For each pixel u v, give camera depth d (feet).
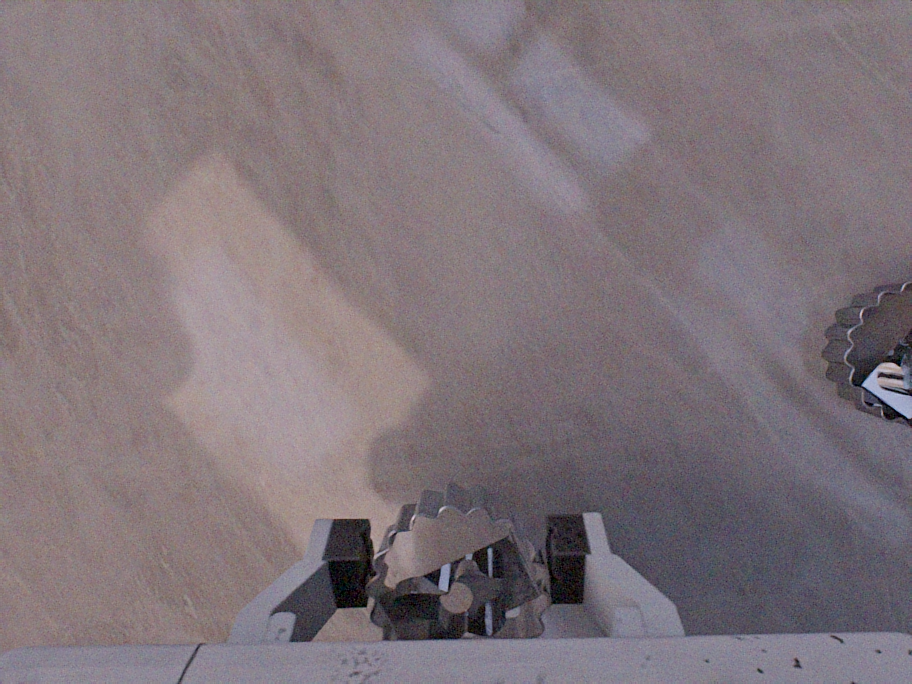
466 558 0.557
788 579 0.797
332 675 0.422
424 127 0.839
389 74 0.843
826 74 0.760
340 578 0.561
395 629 0.567
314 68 0.858
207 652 0.444
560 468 0.835
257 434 0.899
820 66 0.760
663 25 0.786
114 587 0.949
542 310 0.828
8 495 0.969
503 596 0.562
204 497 0.918
